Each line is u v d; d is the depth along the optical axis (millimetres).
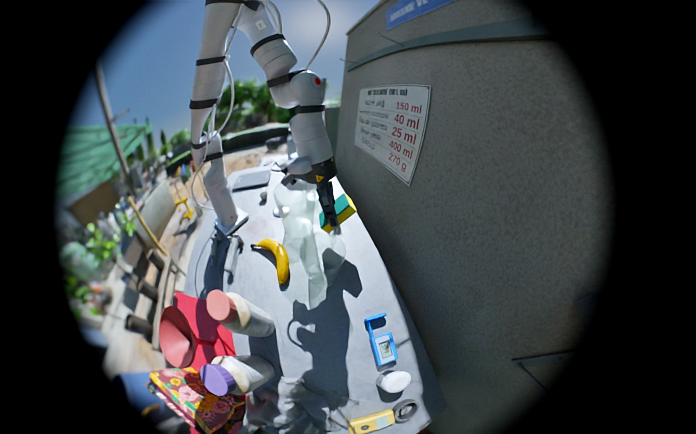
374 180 548
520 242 57
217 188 330
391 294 312
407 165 354
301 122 227
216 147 272
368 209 629
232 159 3444
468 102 109
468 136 151
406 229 398
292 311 264
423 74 172
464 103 121
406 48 143
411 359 147
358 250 424
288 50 113
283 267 323
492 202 129
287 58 125
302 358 168
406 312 266
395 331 227
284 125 4778
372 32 190
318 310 276
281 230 458
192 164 1280
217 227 423
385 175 472
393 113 347
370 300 301
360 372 141
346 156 794
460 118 151
